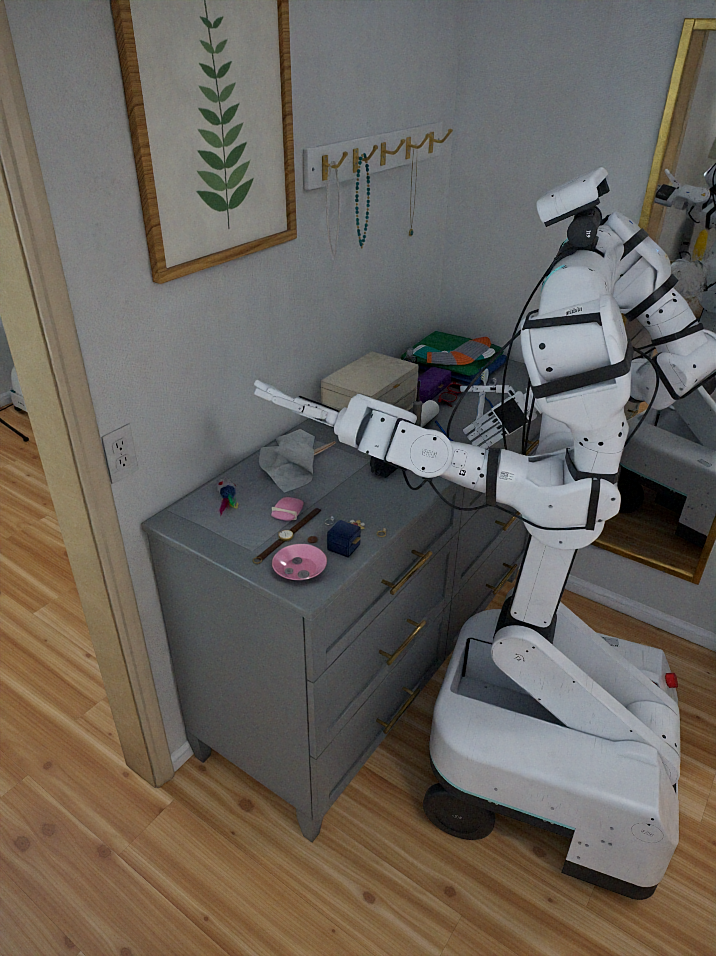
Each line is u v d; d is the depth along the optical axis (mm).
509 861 1777
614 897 1706
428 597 1872
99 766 1994
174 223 1350
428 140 1982
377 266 2007
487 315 2313
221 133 1373
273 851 1794
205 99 1316
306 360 1872
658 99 1764
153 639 1724
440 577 1899
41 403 1321
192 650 1698
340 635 1491
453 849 1802
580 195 1107
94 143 1176
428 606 1895
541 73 1894
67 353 1250
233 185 1442
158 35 1194
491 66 1961
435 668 2105
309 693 1468
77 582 1606
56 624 2457
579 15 1783
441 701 1731
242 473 1705
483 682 1982
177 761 1970
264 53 1397
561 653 1611
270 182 1527
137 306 1358
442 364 2146
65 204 1169
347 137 1712
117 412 1402
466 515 1885
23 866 1759
